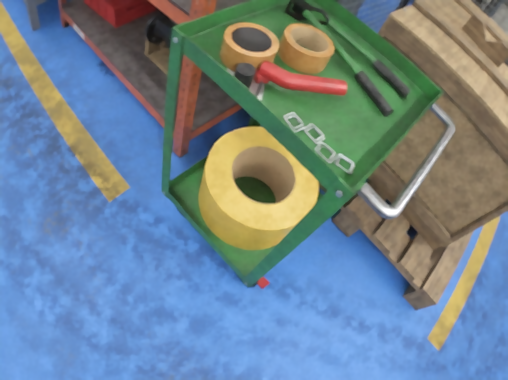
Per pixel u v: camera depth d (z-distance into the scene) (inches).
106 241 45.67
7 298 38.10
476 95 31.73
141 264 45.58
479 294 56.46
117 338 40.39
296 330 46.47
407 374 46.57
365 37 29.75
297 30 25.45
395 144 22.33
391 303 51.53
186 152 54.44
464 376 48.11
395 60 28.94
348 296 50.48
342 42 28.89
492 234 64.20
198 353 42.15
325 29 27.36
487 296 56.75
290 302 48.13
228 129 58.64
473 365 49.42
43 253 42.41
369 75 27.60
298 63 24.76
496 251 62.46
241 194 39.45
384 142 24.36
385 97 26.81
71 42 59.96
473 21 37.03
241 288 47.46
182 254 47.62
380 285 52.50
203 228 44.51
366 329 48.70
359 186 19.95
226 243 44.36
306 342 45.98
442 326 51.65
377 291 51.92
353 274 52.29
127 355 39.74
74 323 39.64
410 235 58.19
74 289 41.61
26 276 40.30
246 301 46.80
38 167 47.49
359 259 53.68
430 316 52.02
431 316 52.06
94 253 44.50
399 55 28.29
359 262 53.45
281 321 46.61
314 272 50.98
